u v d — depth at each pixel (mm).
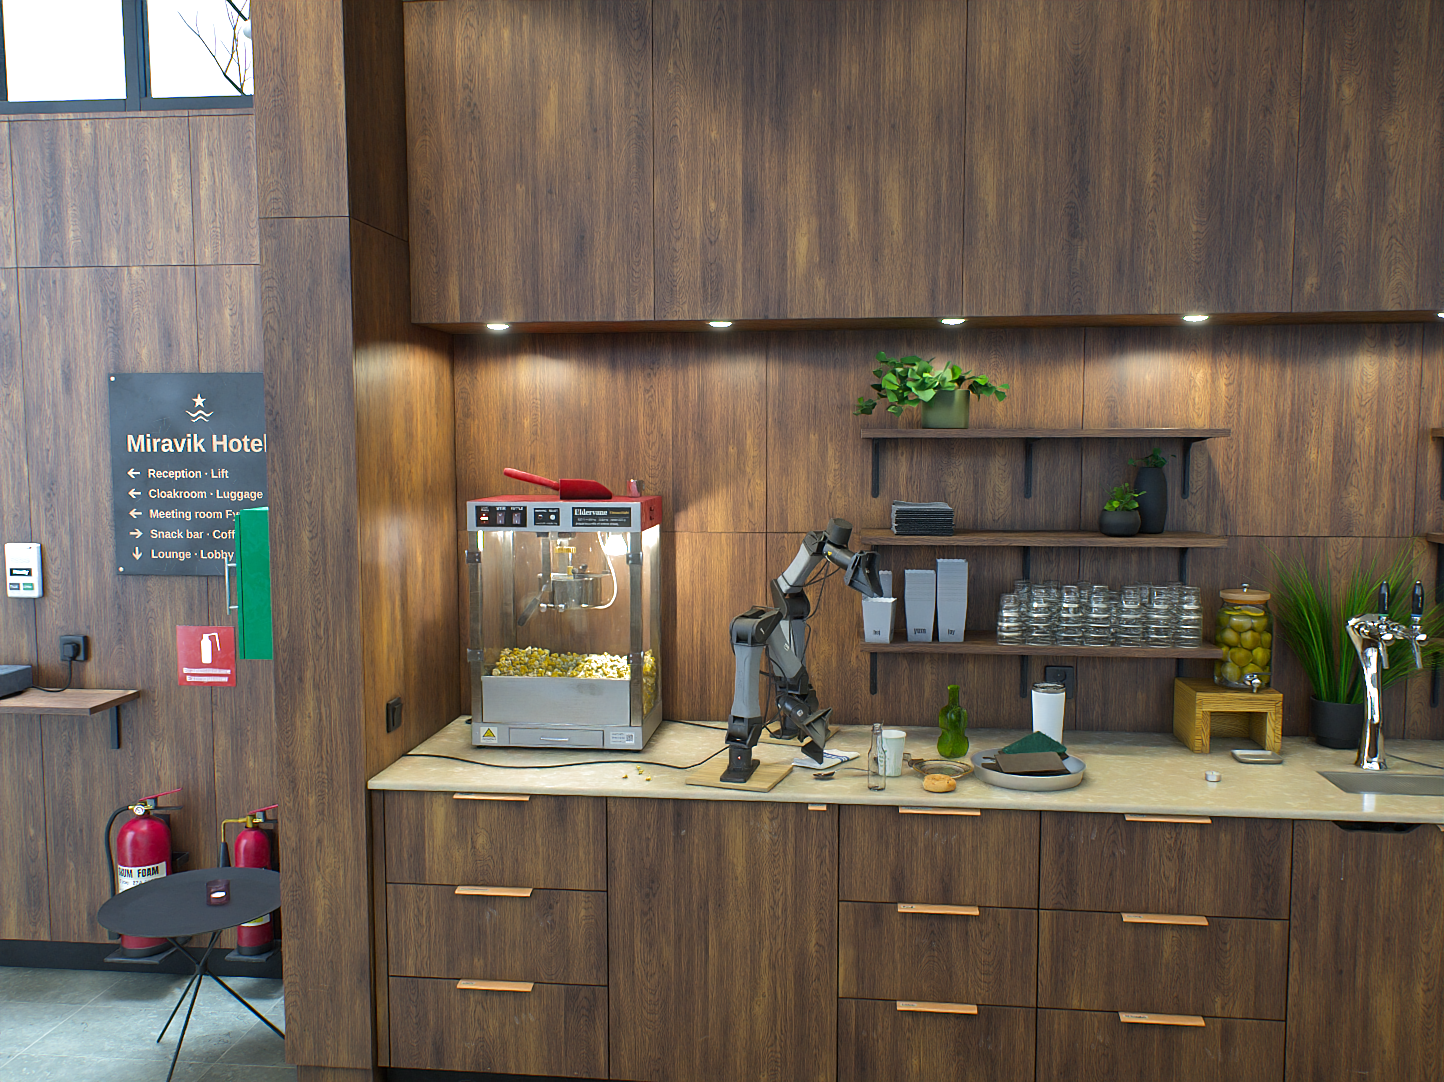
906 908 3040
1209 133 3179
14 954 4178
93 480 3992
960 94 3239
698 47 3304
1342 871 2937
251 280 3874
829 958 3096
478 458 3843
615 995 3168
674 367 3750
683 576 3804
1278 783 3143
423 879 3199
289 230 3053
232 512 3928
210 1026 3752
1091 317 3316
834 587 3754
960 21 3223
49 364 3974
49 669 4068
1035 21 3203
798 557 3535
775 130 3300
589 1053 3190
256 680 3991
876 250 3298
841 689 3780
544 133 3370
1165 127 3190
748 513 3764
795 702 3329
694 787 3107
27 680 4009
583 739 3453
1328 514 3576
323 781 3172
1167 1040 3019
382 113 3242
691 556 3795
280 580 3137
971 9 3217
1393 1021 2955
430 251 3434
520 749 3490
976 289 3278
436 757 3404
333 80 3008
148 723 4046
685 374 3748
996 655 3718
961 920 3050
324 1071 3264
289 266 3061
